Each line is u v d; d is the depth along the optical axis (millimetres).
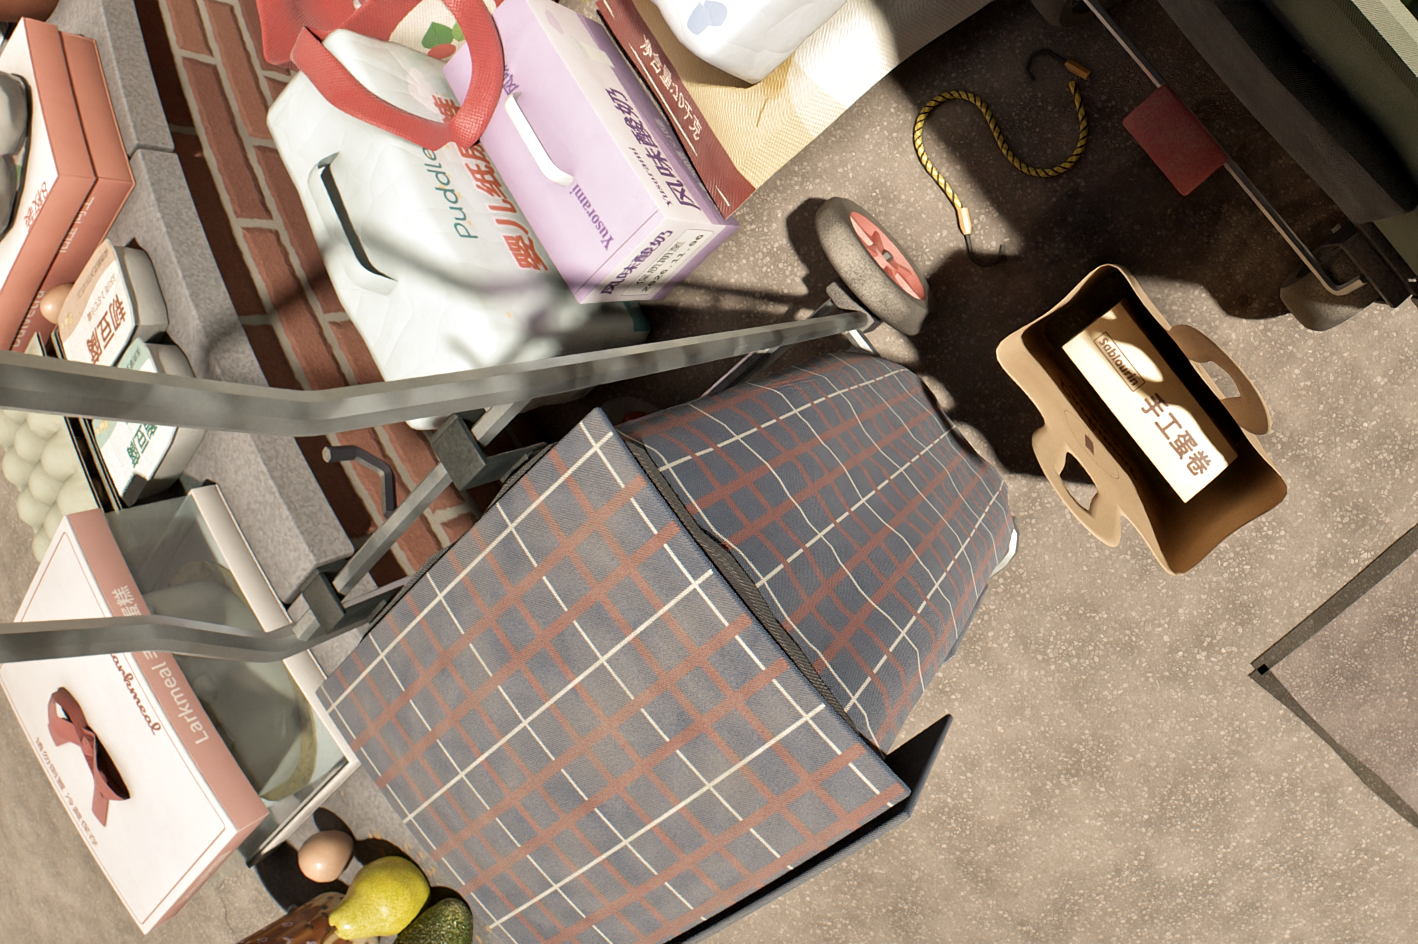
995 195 954
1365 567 922
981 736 906
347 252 617
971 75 964
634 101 907
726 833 328
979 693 911
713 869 327
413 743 329
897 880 889
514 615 335
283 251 686
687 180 901
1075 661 914
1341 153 530
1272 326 943
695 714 332
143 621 231
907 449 624
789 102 876
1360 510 927
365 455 344
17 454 449
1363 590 918
